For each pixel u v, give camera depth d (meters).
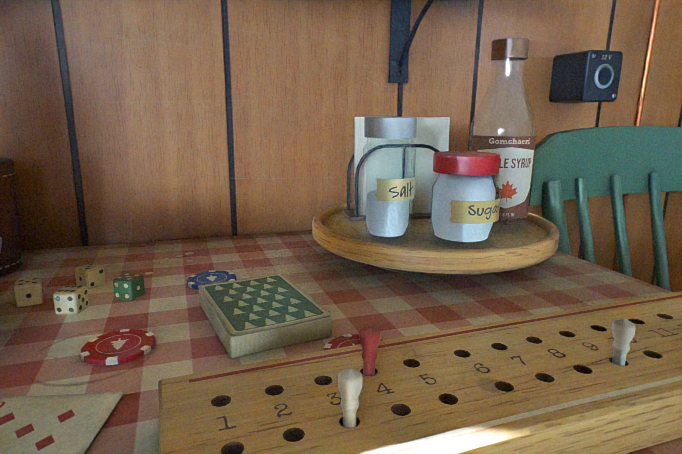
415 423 0.182
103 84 0.482
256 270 0.426
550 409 0.191
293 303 0.317
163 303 0.352
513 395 0.200
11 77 0.457
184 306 0.347
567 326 0.266
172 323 0.320
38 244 0.494
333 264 0.445
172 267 0.432
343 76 0.557
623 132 0.613
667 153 0.643
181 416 0.185
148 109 0.499
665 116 0.727
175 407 0.190
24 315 0.331
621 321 0.224
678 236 0.791
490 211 0.386
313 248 0.496
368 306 0.350
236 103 0.526
